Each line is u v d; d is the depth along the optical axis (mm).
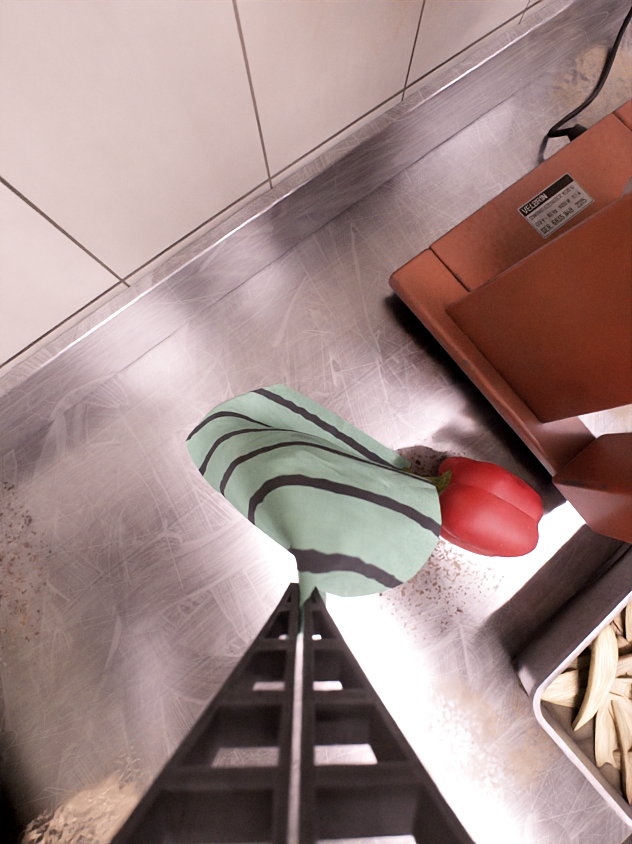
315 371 270
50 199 150
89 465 261
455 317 237
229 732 66
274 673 81
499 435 262
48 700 238
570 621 224
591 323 151
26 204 145
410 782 53
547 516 254
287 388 267
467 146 298
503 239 253
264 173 217
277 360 271
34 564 251
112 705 237
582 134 266
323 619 92
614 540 251
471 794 228
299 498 126
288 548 149
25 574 250
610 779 217
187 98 152
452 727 234
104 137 143
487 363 240
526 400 230
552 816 226
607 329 146
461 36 226
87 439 263
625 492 169
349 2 161
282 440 181
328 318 276
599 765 218
